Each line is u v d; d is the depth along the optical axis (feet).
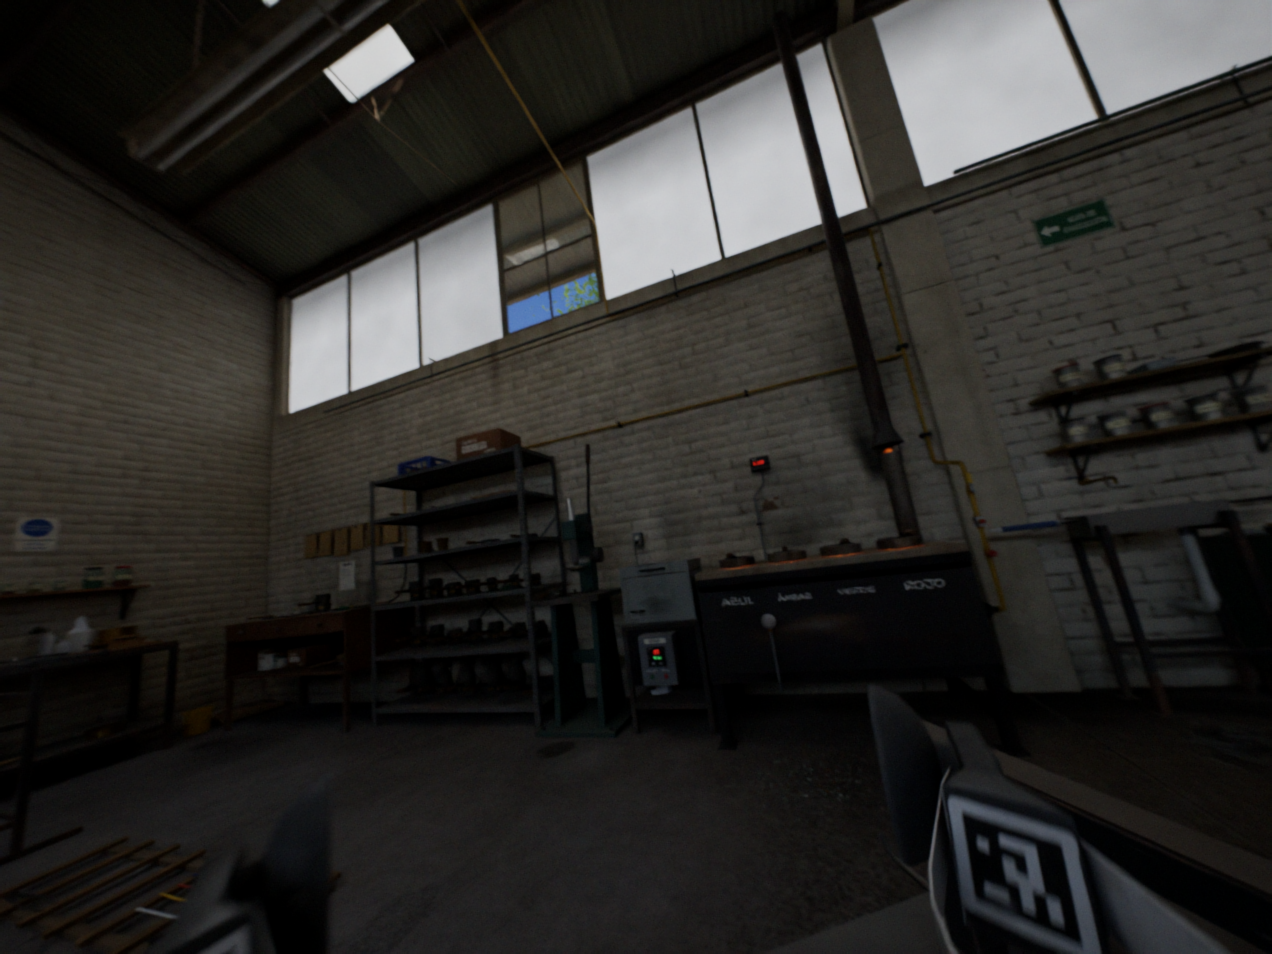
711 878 4.126
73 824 7.143
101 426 11.955
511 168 13.475
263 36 7.564
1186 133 7.701
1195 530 6.618
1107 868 0.217
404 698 11.003
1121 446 7.423
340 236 15.350
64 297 11.757
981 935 1.407
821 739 6.629
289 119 12.006
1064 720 6.223
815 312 9.587
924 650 6.015
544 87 11.634
